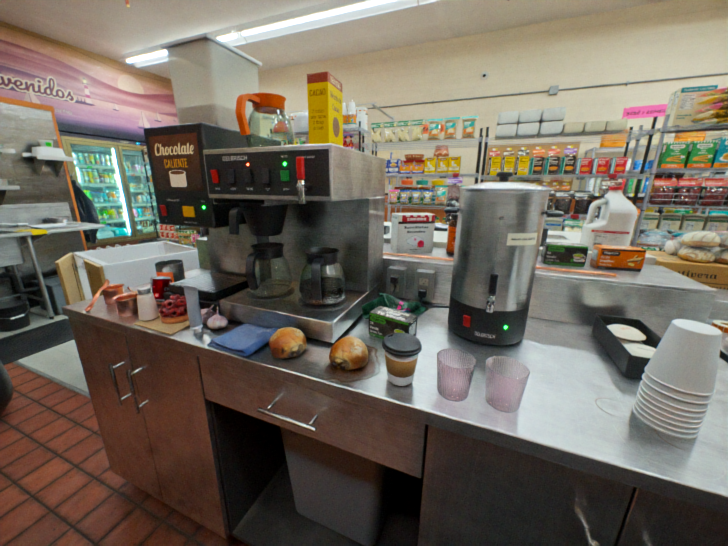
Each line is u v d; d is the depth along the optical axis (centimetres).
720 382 69.6
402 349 63.8
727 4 327.7
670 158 227.1
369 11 349.3
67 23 400.4
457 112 453.5
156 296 111.7
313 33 422.1
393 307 104.7
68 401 191.5
